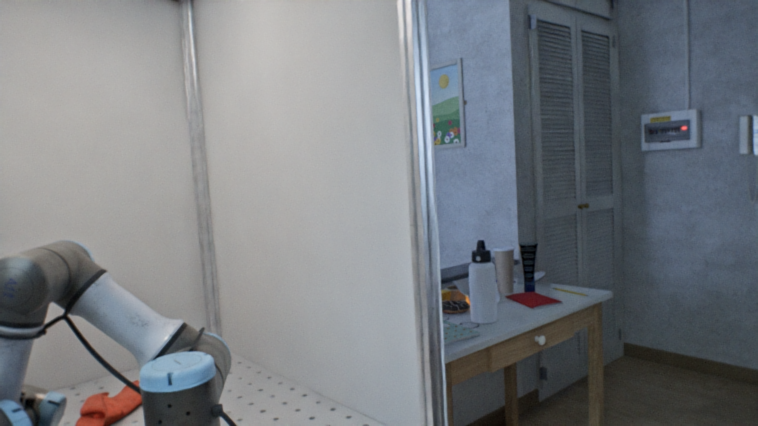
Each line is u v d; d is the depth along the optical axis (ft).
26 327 2.089
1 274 2.017
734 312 9.601
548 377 9.333
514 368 8.246
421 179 2.711
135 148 4.512
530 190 8.918
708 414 8.460
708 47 9.481
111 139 4.383
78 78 4.205
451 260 9.956
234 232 4.562
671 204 10.265
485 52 8.854
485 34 8.815
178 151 4.759
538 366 9.242
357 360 3.431
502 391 8.608
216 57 4.478
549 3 9.111
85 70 4.236
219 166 4.648
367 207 3.194
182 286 4.818
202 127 4.800
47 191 4.086
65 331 4.195
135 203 4.526
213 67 4.540
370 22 3.004
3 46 3.865
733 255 9.522
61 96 4.129
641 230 10.769
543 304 6.463
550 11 9.020
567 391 9.675
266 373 4.279
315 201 3.598
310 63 3.476
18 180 3.956
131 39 4.462
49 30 4.059
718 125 9.493
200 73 4.746
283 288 4.039
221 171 4.629
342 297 3.481
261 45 3.913
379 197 3.103
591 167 10.075
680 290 10.297
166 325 2.495
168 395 2.051
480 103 9.048
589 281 10.160
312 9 3.399
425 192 2.765
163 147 4.669
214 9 4.418
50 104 4.081
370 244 3.209
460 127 9.370
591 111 9.981
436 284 2.809
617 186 10.857
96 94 4.296
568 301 6.675
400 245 3.011
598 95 10.136
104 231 4.368
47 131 4.073
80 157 4.233
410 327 3.021
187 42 4.684
